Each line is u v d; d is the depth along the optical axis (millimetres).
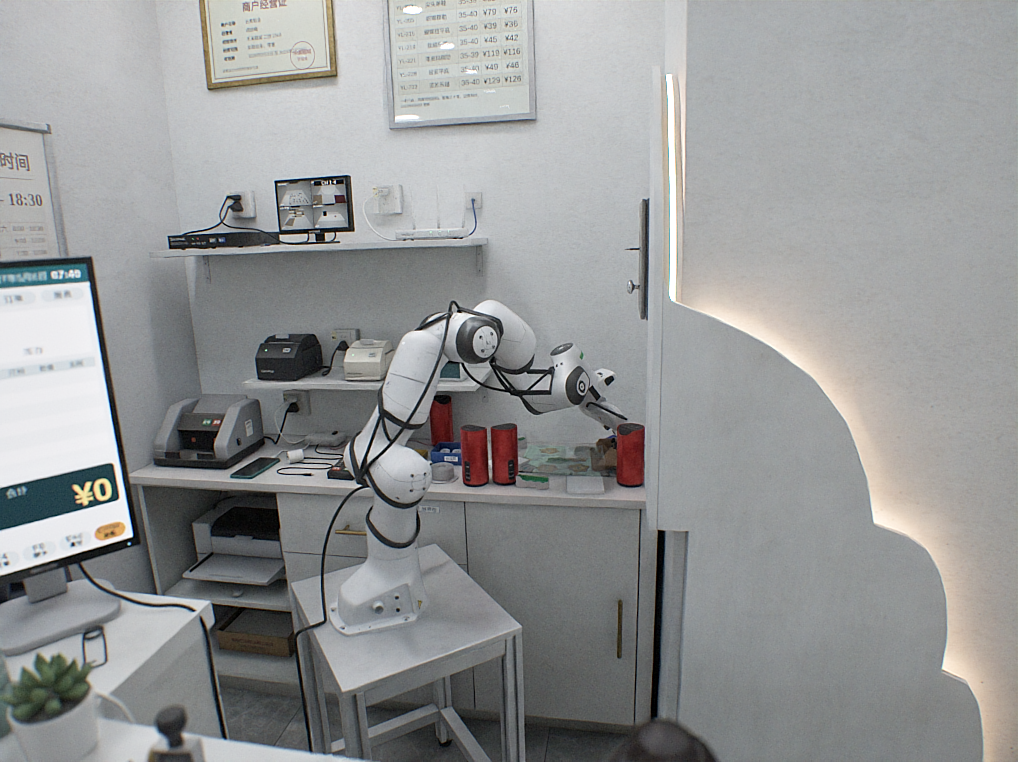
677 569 1406
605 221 1900
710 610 1352
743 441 1258
